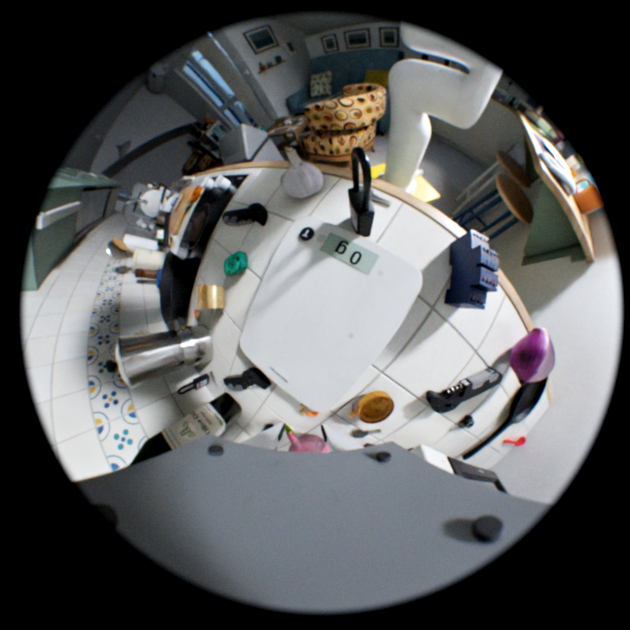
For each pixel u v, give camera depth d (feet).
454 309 0.344
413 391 0.403
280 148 3.048
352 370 0.411
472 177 1.535
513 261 0.818
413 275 0.336
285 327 0.470
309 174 0.338
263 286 0.487
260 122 2.438
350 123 1.203
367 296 0.382
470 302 0.236
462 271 0.266
